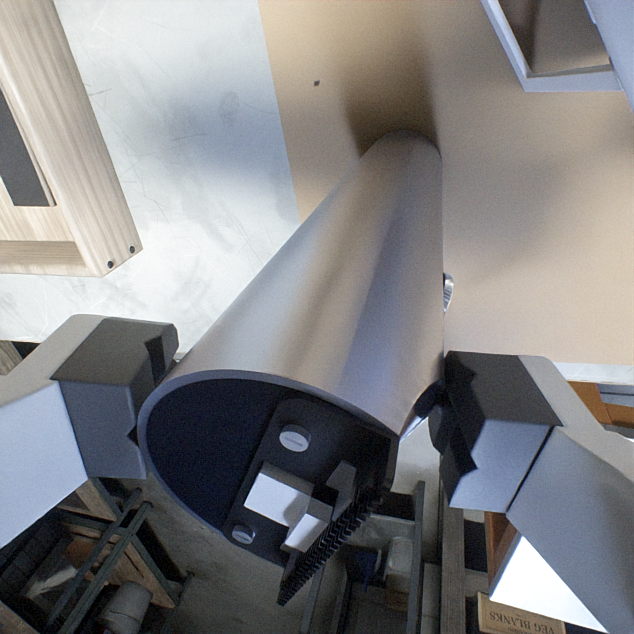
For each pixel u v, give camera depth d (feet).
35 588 7.434
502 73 0.456
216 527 0.199
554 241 0.540
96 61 0.577
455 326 0.652
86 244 0.626
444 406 0.215
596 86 0.304
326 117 0.532
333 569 7.386
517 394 0.176
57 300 0.893
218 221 0.667
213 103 0.564
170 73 0.558
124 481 7.748
